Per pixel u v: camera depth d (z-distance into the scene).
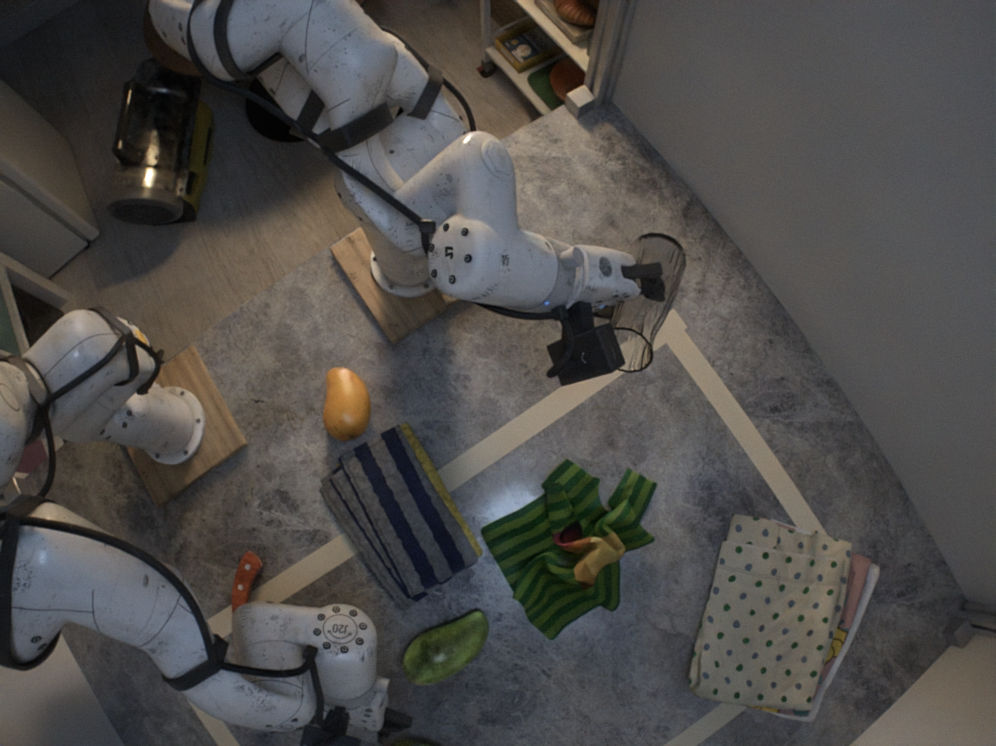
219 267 1.793
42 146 1.584
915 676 0.863
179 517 0.920
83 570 0.387
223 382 0.969
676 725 0.857
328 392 0.920
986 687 0.732
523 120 1.903
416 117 0.701
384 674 0.875
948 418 0.745
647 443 0.954
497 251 0.528
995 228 0.518
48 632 0.380
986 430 0.678
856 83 0.583
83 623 0.397
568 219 1.032
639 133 1.071
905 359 0.777
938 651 0.872
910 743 0.743
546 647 0.887
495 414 0.962
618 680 0.875
